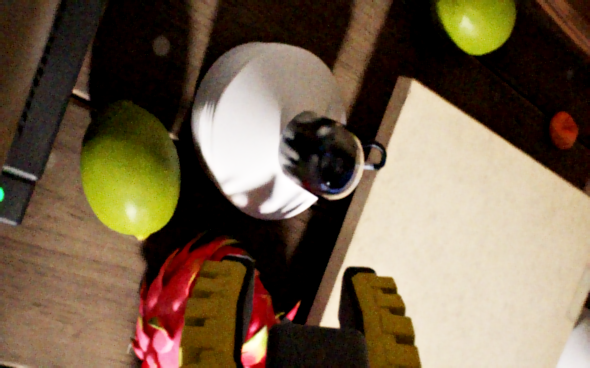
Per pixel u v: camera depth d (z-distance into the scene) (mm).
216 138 350
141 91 373
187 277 349
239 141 348
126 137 320
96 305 393
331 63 436
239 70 349
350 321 208
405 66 470
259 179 355
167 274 374
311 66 365
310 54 368
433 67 484
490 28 421
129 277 400
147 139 324
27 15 121
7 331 369
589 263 550
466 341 490
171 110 385
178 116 389
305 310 481
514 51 526
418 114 405
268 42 407
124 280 399
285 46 360
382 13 447
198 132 376
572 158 602
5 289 362
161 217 336
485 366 511
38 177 308
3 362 373
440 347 476
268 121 344
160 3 365
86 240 379
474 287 478
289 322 135
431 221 436
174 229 407
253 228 438
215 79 370
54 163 358
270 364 121
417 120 406
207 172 388
